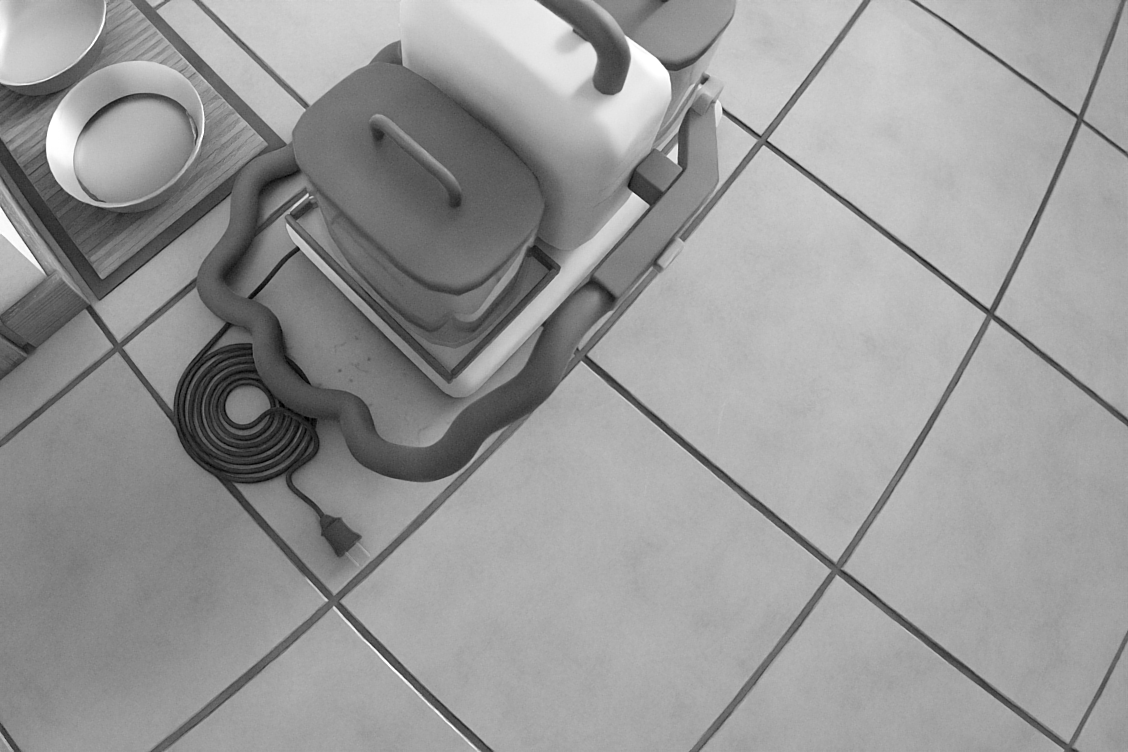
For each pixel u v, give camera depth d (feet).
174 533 2.145
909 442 2.177
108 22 3.249
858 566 1.975
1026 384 2.230
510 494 2.199
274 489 2.227
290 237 2.713
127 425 2.340
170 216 2.749
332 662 1.925
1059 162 2.703
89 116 2.932
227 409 2.373
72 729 1.782
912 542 1.993
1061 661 1.686
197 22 3.257
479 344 2.242
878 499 2.088
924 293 2.462
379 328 2.425
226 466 2.256
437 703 1.856
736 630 1.911
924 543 1.985
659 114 2.025
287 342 2.500
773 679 1.813
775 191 2.730
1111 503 1.945
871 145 2.809
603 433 2.291
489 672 1.897
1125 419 2.105
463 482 2.230
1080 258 2.464
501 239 1.927
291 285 2.613
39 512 2.168
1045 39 3.037
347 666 1.918
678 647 1.900
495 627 1.972
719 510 2.125
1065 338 2.301
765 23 3.153
